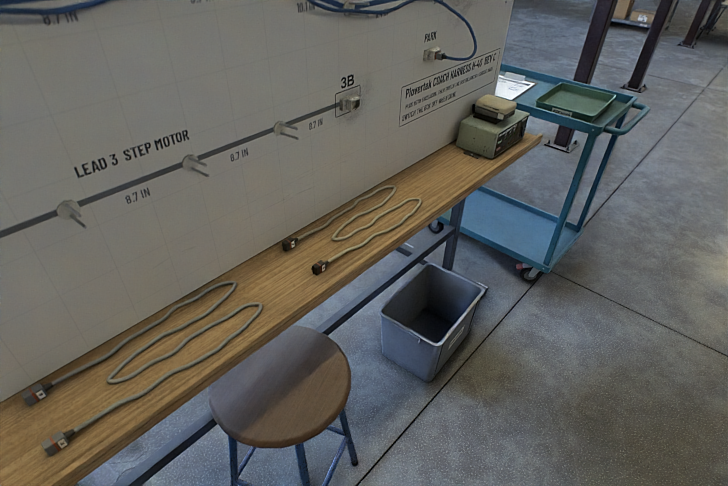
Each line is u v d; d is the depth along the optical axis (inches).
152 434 63.02
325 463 60.45
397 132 53.09
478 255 95.43
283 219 44.65
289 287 40.60
